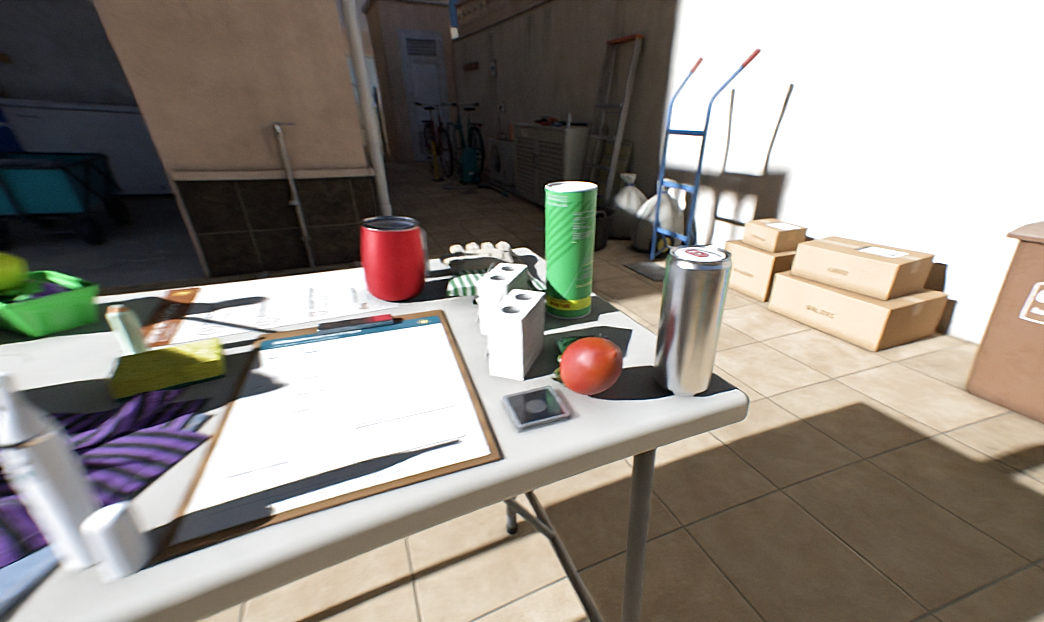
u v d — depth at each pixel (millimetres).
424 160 8722
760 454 1456
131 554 306
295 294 723
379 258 653
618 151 3897
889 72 2235
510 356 485
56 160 3900
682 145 3436
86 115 4708
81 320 627
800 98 2601
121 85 5176
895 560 1158
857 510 1280
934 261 2188
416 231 671
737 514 1251
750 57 2461
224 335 599
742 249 2600
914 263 2024
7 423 273
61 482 293
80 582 308
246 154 2764
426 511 354
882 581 1110
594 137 4115
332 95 2817
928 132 2139
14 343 589
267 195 2869
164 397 446
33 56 4916
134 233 3821
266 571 317
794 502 1294
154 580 305
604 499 1285
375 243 648
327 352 548
